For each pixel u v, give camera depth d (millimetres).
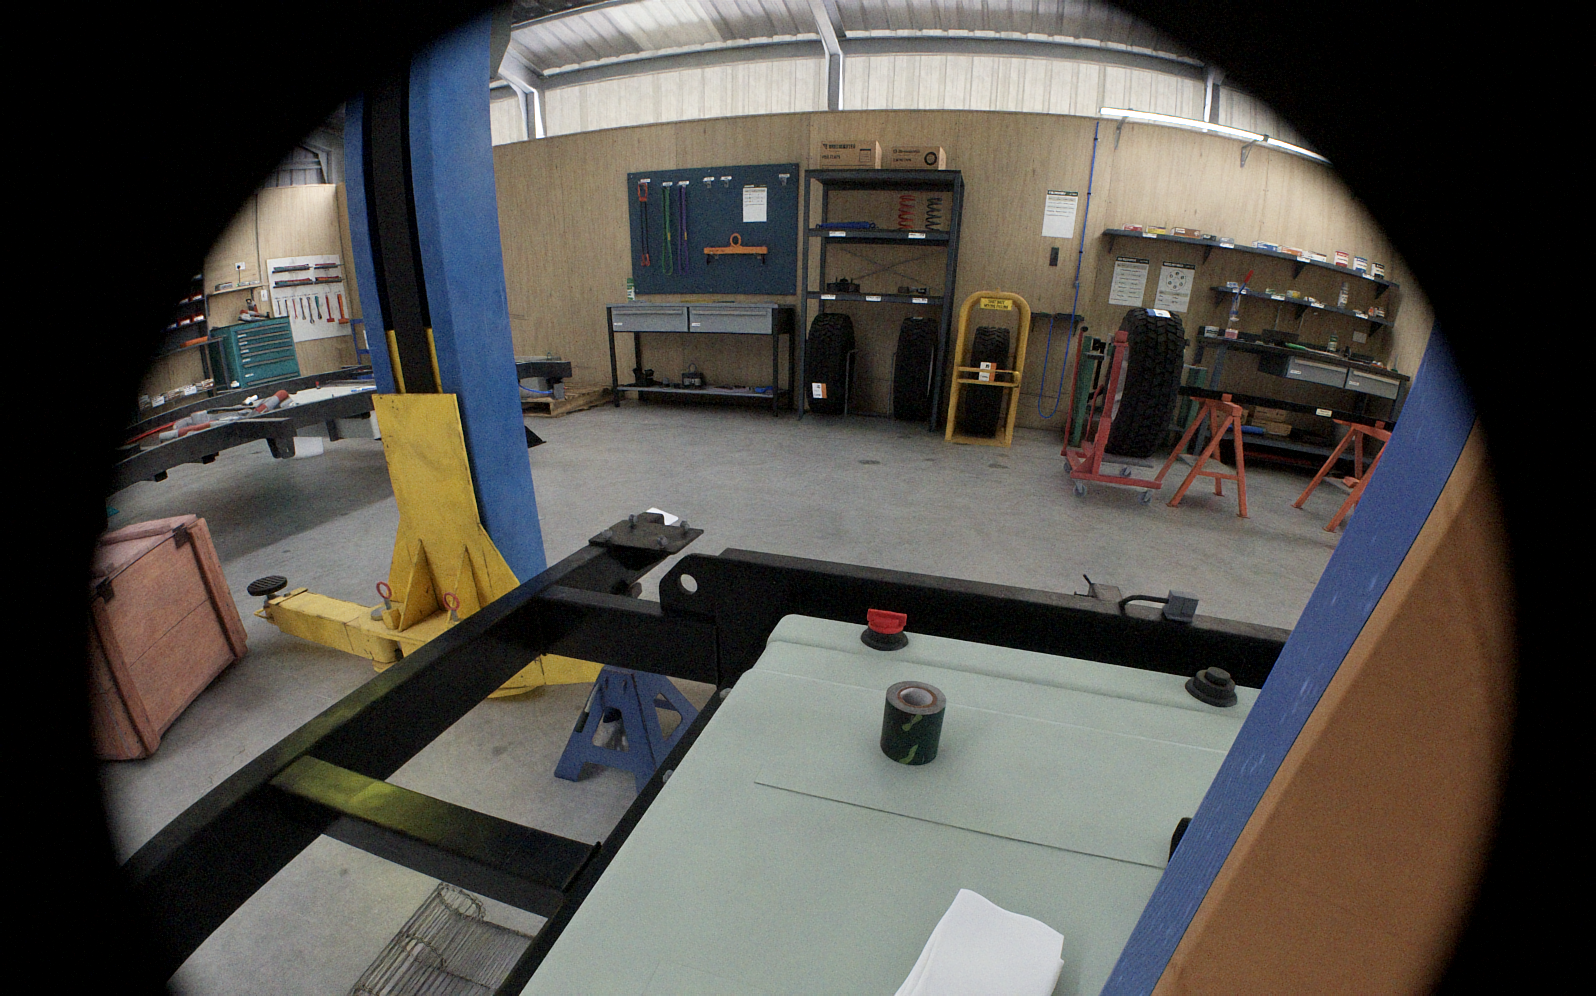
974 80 4363
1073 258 4607
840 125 4571
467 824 522
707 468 3695
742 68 4720
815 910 377
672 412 5479
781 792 466
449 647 781
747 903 379
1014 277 4794
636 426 4854
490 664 853
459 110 1104
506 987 396
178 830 480
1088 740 535
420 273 1412
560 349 6115
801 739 523
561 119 5275
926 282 4991
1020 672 631
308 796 536
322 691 1552
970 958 323
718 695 709
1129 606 722
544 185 5356
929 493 3345
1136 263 4491
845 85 4614
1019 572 2393
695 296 5533
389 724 695
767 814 446
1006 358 4375
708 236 5236
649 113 5072
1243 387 4679
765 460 3915
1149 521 3066
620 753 1263
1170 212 4252
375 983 793
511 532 1566
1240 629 682
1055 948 329
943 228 4759
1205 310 4505
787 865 406
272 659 1683
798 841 425
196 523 1484
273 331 5256
